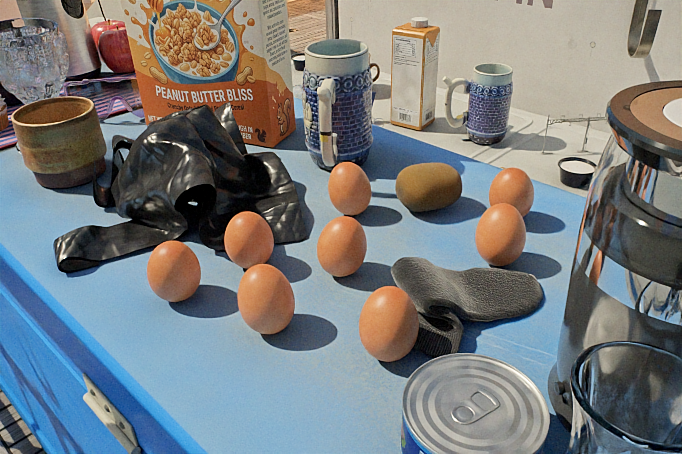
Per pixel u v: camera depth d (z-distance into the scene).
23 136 0.642
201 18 0.704
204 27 0.709
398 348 0.415
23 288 0.569
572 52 1.253
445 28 1.450
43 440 1.010
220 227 0.596
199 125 0.609
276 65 0.724
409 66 1.133
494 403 0.356
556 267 0.533
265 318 0.440
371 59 1.660
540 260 0.542
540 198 0.637
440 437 0.336
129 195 0.593
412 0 1.485
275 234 0.578
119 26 1.045
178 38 0.732
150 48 0.758
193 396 0.417
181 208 0.637
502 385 0.368
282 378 0.429
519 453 0.326
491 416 0.348
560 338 0.381
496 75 1.047
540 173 1.027
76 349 0.508
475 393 0.363
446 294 0.456
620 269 0.302
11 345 0.845
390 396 0.412
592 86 1.252
